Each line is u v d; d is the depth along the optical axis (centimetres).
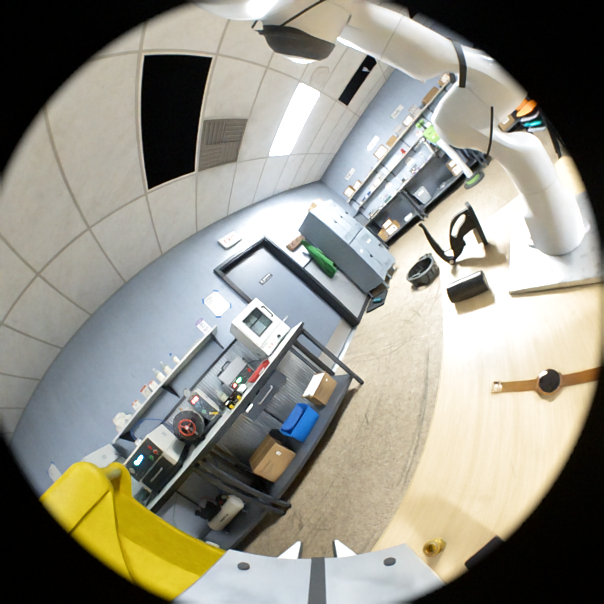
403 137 242.8
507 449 7.2
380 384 136.9
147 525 24.2
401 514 12.3
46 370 70.2
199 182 156.6
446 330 34.9
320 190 412.8
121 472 44.8
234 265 240.8
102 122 31.7
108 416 100.4
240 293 213.1
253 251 262.7
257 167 213.4
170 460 81.7
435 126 16.4
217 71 55.1
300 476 113.7
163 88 43.4
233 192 221.4
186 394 117.5
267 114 134.1
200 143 113.7
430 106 151.1
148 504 56.1
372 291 317.6
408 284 213.7
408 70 8.5
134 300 158.4
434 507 9.7
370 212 411.4
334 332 262.8
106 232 97.3
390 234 394.7
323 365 218.7
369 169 347.4
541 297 11.8
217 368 171.1
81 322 114.0
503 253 25.4
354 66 102.9
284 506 85.7
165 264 189.6
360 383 160.5
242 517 83.1
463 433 15.7
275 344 160.2
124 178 80.2
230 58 48.2
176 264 195.9
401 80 137.6
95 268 105.8
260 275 251.1
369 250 274.2
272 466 111.9
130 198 98.9
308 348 236.1
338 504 67.9
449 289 36.1
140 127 57.7
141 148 72.7
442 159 223.3
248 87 86.4
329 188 441.7
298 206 339.3
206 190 175.9
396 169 308.6
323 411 148.4
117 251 122.2
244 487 85.2
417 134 212.4
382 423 102.4
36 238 34.0
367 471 77.7
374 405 123.6
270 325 165.5
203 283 202.2
